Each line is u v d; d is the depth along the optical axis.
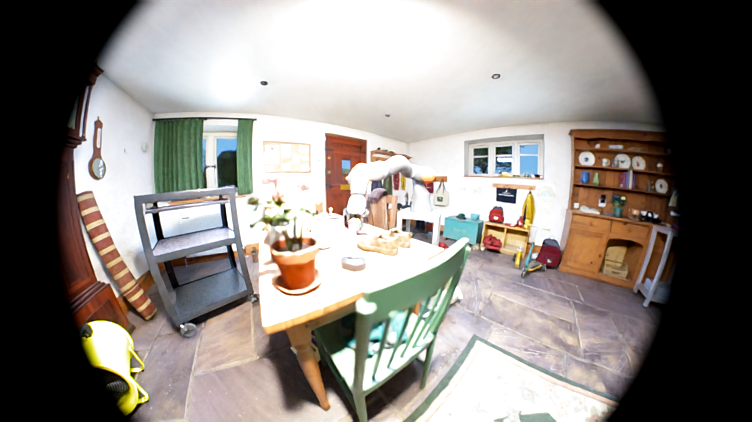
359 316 0.220
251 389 0.498
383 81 1.449
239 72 1.002
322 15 0.634
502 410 0.361
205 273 1.475
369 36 0.845
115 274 0.427
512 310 1.017
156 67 0.500
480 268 1.812
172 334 0.606
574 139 1.207
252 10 0.475
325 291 0.397
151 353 0.397
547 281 1.263
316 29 0.744
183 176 1.425
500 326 0.897
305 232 0.724
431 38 0.812
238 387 0.483
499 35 0.616
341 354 0.454
